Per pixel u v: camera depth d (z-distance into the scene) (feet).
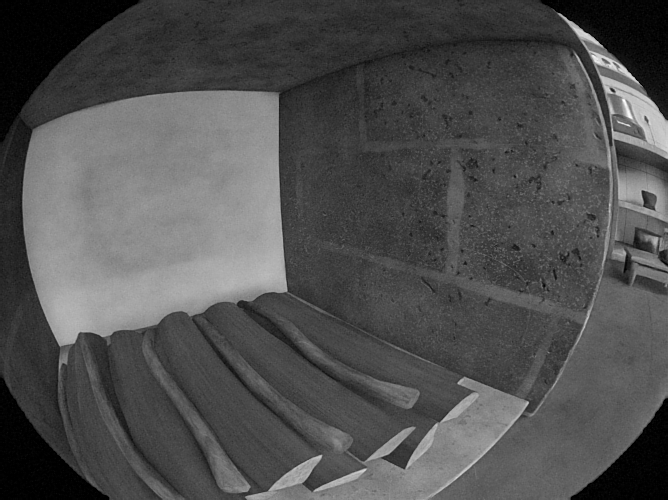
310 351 1.198
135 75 0.861
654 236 2.575
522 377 1.010
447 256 1.212
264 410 0.871
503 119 0.844
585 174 0.679
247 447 0.673
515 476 0.625
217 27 0.627
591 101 0.524
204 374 1.021
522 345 1.004
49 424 0.386
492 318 1.101
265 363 1.110
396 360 1.116
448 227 1.174
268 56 1.065
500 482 0.621
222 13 0.512
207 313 1.576
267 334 1.352
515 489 0.537
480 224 1.060
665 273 1.718
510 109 0.805
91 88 0.741
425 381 0.965
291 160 1.882
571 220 0.773
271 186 2.044
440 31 0.726
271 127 1.898
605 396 0.886
